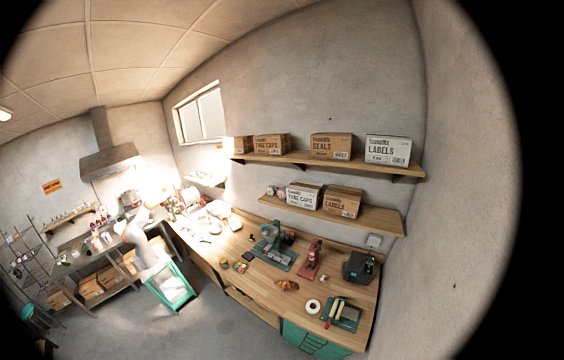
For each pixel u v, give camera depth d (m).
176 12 0.465
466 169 0.166
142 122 1.923
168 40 0.693
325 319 0.546
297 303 0.686
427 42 0.228
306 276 0.840
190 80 1.429
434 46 0.197
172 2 0.387
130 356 0.656
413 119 0.454
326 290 0.717
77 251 1.043
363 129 0.650
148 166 2.113
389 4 0.267
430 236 0.307
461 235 0.152
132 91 1.321
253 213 1.531
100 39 0.396
